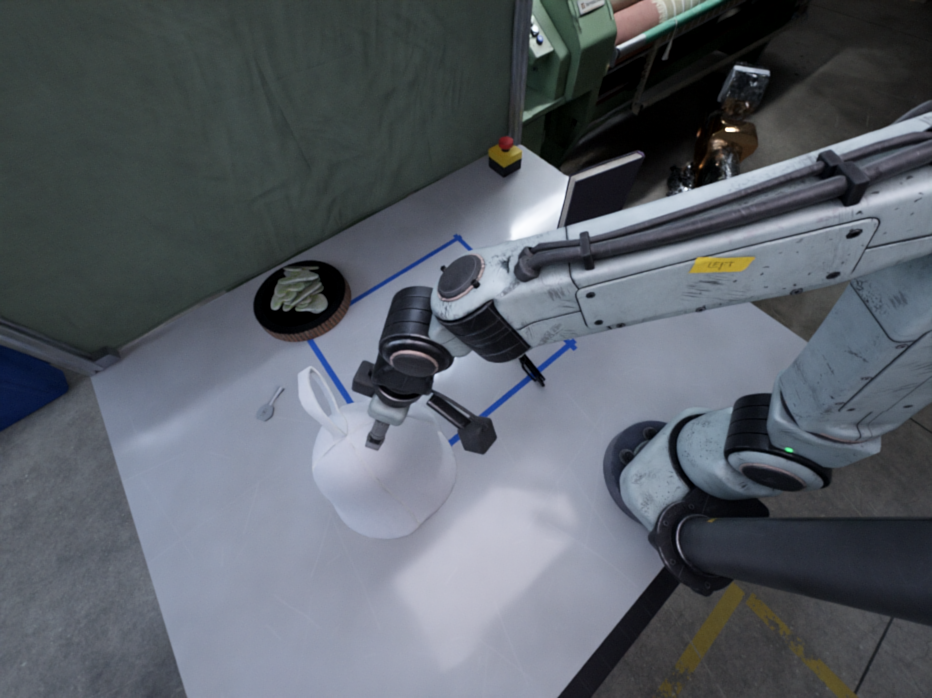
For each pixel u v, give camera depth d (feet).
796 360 0.825
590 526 1.834
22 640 3.934
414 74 2.394
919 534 0.561
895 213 0.369
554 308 0.539
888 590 0.590
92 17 1.411
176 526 1.855
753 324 2.407
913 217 0.371
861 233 0.389
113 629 3.972
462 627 1.641
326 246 2.791
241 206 2.264
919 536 0.559
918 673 3.723
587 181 2.016
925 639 3.855
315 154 2.343
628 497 1.380
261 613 1.675
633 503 1.356
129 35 1.507
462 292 0.553
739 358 2.286
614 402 2.153
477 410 2.138
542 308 0.540
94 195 1.780
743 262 0.435
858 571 0.633
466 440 0.943
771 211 0.391
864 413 0.742
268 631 1.642
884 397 0.675
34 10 1.313
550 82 4.535
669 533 1.265
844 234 0.392
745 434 1.067
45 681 3.767
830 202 0.383
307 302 2.382
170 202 2.000
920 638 3.859
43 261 1.819
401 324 0.656
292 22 1.811
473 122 2.982
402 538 1.817
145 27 1.521
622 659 3.802
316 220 2.657
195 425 2.113
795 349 2.312
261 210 2.369
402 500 1.673
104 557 4.308
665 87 9.275
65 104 1.513
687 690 3.679
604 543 1.797
